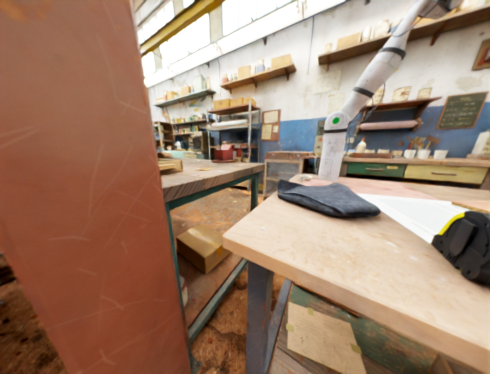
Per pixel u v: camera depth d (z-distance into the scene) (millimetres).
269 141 3051
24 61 125
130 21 182
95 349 200
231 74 3032
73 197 162
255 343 341
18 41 122
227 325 761
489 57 1506
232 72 3143
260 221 308
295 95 2595
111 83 175
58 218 154
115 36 172
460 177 1339
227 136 3605
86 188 170
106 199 187
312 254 213
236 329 745
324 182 664
